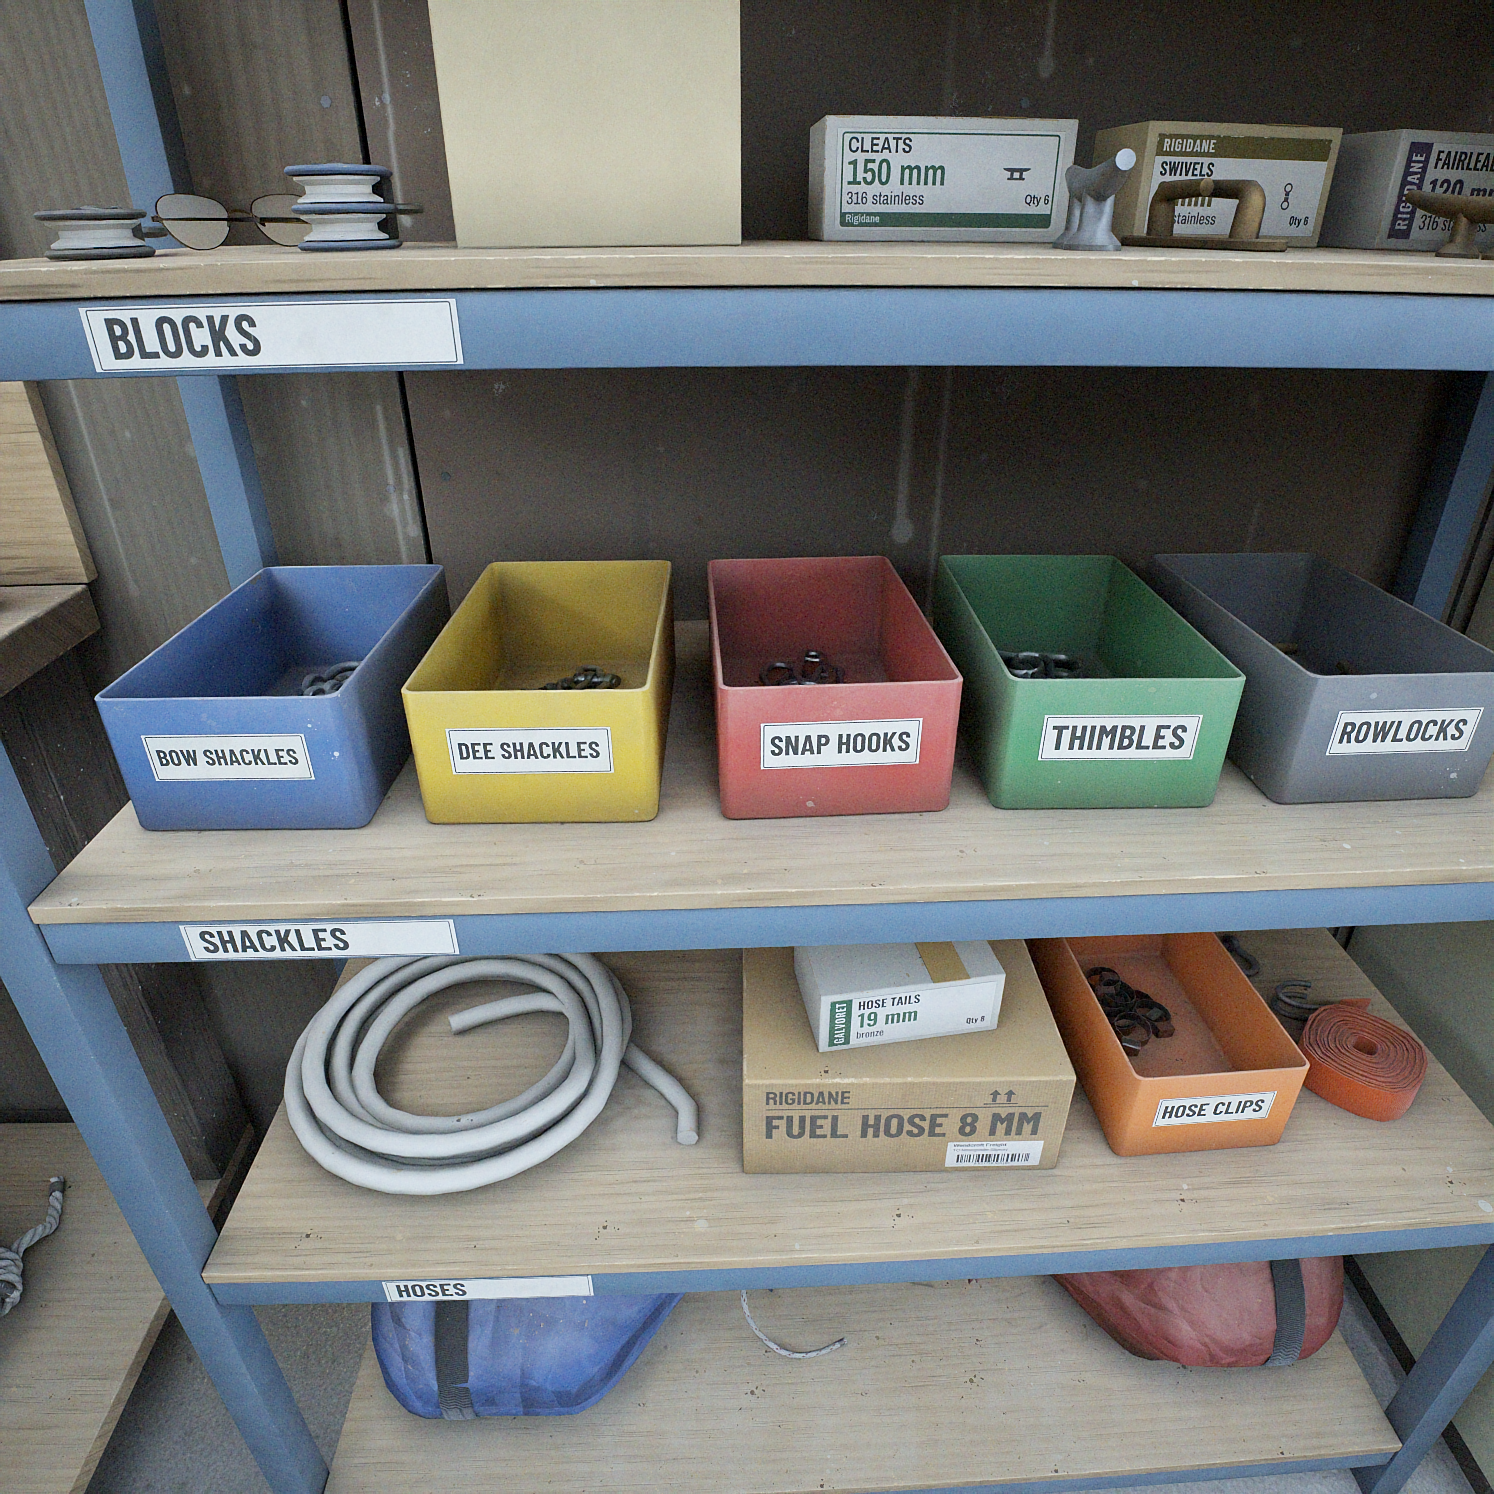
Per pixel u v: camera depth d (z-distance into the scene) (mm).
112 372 411
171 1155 683
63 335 402
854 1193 778
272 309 402
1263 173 645
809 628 827
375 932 563
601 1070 842
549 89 485
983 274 407
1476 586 976
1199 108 761
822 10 720
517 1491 913
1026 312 417
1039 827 617
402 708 681
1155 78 750
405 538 903
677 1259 728
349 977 1000
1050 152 635
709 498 898
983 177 640
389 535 901
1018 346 423
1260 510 927
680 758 696
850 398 860
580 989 942
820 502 905
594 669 777
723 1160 806
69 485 864
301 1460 867
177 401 834
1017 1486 936
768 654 836
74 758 892
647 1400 988
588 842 602
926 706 592
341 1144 796
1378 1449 939
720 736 598
